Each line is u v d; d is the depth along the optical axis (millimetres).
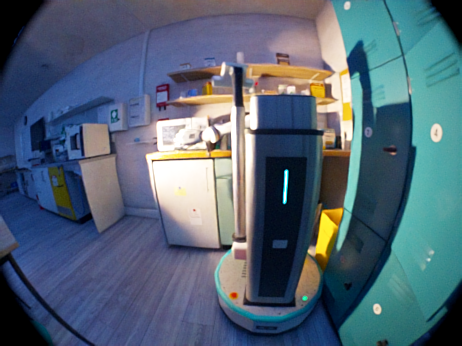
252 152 407
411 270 165
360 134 475
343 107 1168
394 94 275
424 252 144
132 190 1811
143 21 1141
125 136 1659
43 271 490
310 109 366
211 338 504
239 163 565
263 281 492
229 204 1129
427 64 121
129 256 1068
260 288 504
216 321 614
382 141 362
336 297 508
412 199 232
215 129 782
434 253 114
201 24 1329
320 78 1351
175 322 575
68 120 1628
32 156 1853
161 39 1377
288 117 382
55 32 542
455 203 89
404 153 273
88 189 1215
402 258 215
